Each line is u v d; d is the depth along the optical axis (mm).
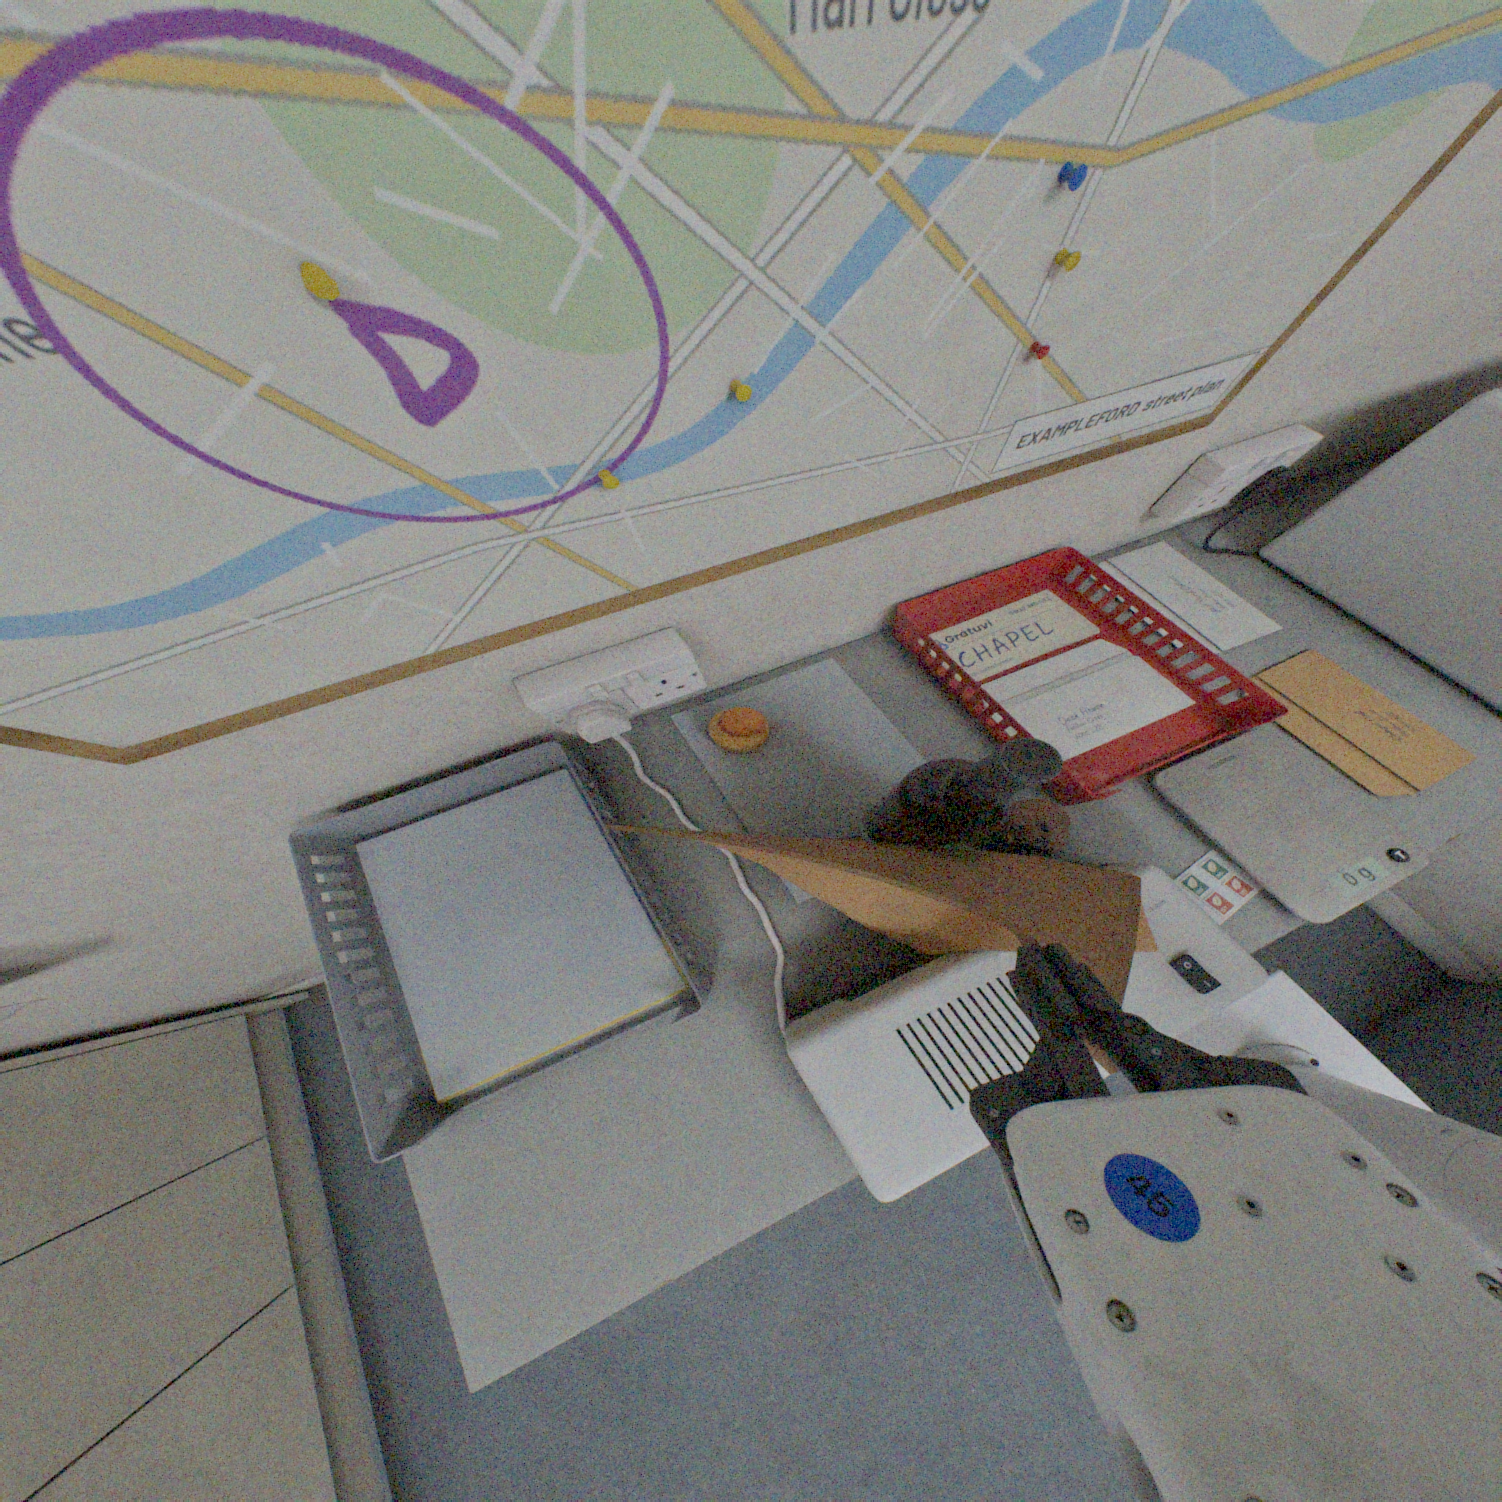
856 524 378
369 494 217
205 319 151
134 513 189
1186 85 199
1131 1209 127
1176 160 224
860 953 453
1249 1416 96
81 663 234
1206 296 307
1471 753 538
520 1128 396
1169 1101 152
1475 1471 87
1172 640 555
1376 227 312
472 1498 861
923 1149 326
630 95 145
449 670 364
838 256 205
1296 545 622
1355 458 747
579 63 136
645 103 147
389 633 293
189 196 131
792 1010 433
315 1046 1160
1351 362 480
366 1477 851
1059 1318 128
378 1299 971
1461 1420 92
